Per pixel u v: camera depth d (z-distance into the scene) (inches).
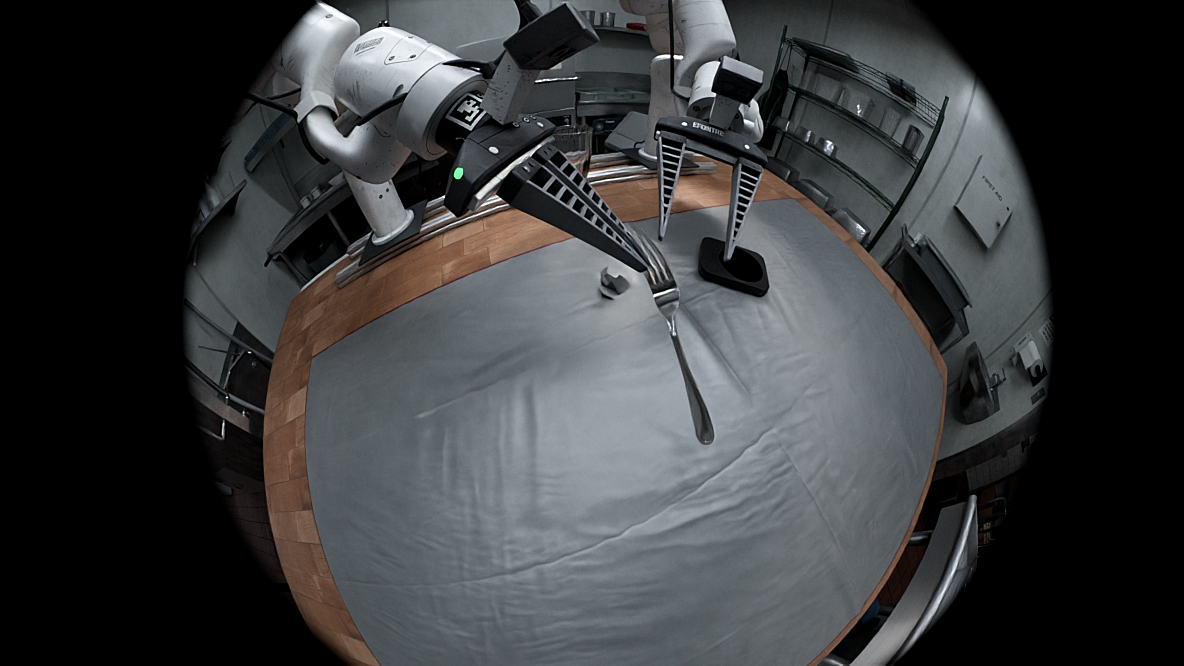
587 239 6.87
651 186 22.69
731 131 8.34
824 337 13.54
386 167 5.25
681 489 8.70
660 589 6.04
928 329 33.17
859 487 7.65
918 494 5.72
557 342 12.31
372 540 4.76
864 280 18.34
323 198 23.33
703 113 8.46
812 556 5.96
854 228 43.60
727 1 33.06
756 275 15.29
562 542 7.17
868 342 13.59
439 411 9.63
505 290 14.00
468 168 3.62
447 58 2.75
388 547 4.94
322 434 6.87
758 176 8.54
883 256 44.53
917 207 27.85
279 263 20.87
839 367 12.24
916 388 11.02
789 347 12.93
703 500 8.39
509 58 3.00
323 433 6.94
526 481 8.50
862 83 22.60
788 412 10.64
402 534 5.68
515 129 4.99
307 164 22.10
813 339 13.39
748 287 14.68
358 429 7.98
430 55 2.41
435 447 8.63
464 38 28.46
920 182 23.63
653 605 5.55
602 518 7.91
